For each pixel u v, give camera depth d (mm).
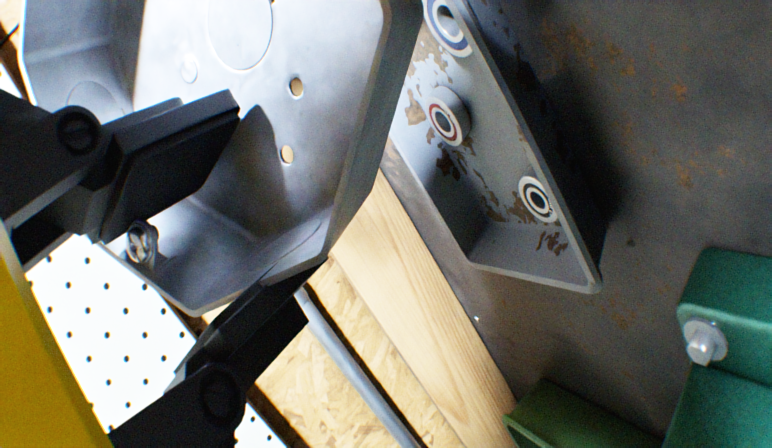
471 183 387
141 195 110
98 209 101
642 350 335
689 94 190
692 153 206
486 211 394
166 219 138
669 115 205
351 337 547
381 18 121
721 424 195
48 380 57
